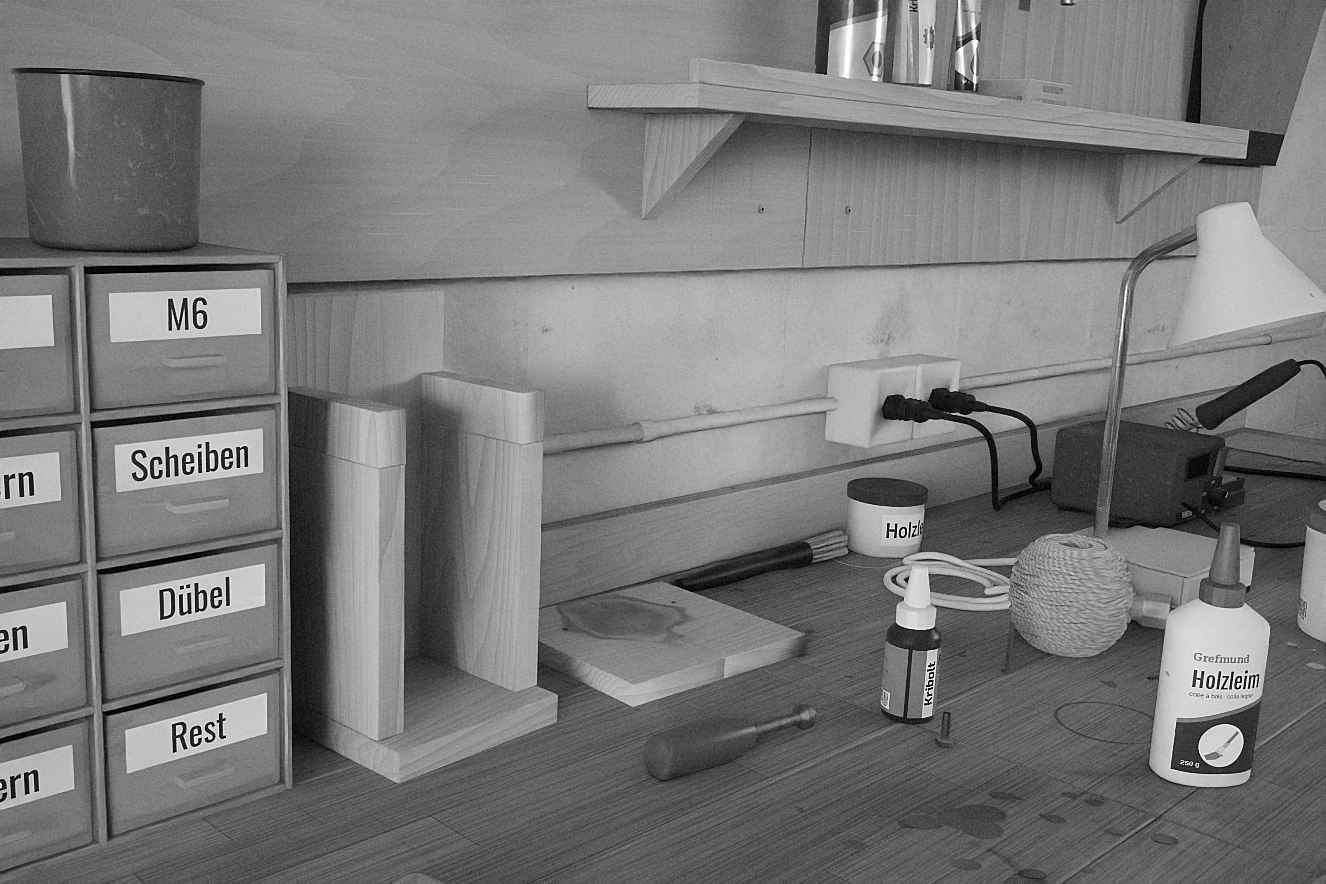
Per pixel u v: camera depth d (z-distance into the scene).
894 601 1.076
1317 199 2.097
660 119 1.008
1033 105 1.202
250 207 0.804
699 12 1.041
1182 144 1.426
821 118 0.995
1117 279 1.667
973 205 1.361
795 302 1.226
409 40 0.862
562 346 1.036
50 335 0.585
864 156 1.219
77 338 0.594
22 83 0.610
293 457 0.750
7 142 0.701
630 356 1.087
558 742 0.785
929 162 1.293
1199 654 0.747
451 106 0.893
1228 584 0.752
